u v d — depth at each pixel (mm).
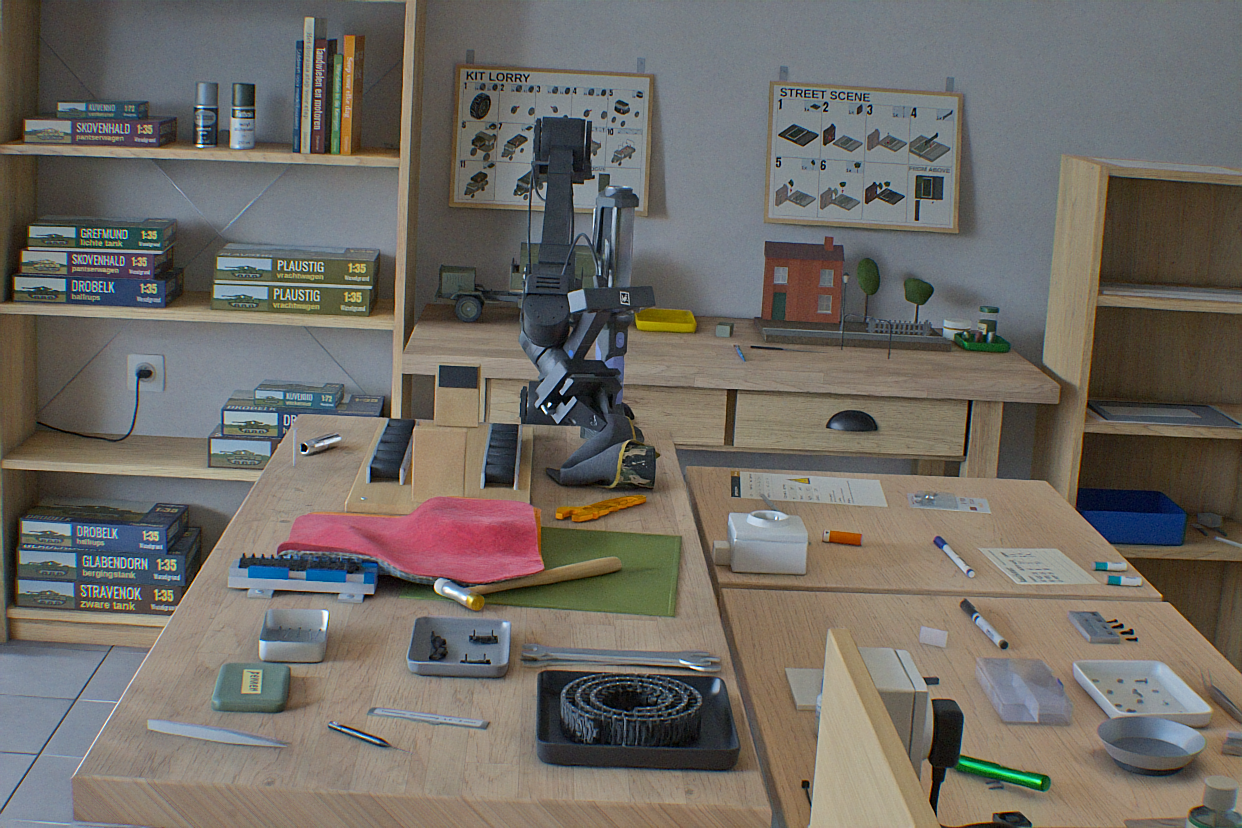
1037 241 4263
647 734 1469
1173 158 4234
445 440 2128
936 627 1989
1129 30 4168
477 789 1387
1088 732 1699
